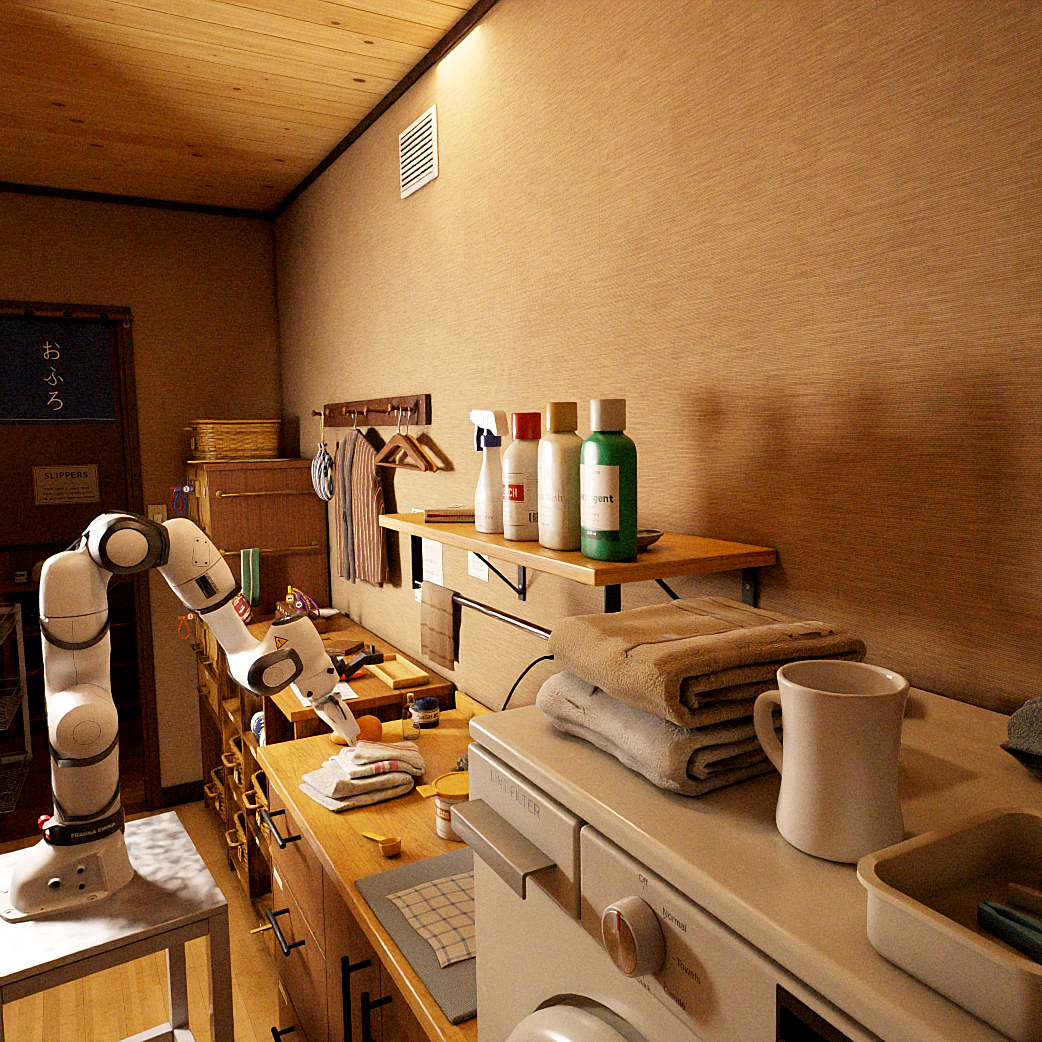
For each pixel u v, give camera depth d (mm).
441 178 2038
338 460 2652
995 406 879
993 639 897
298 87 2232
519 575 1808
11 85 2207
